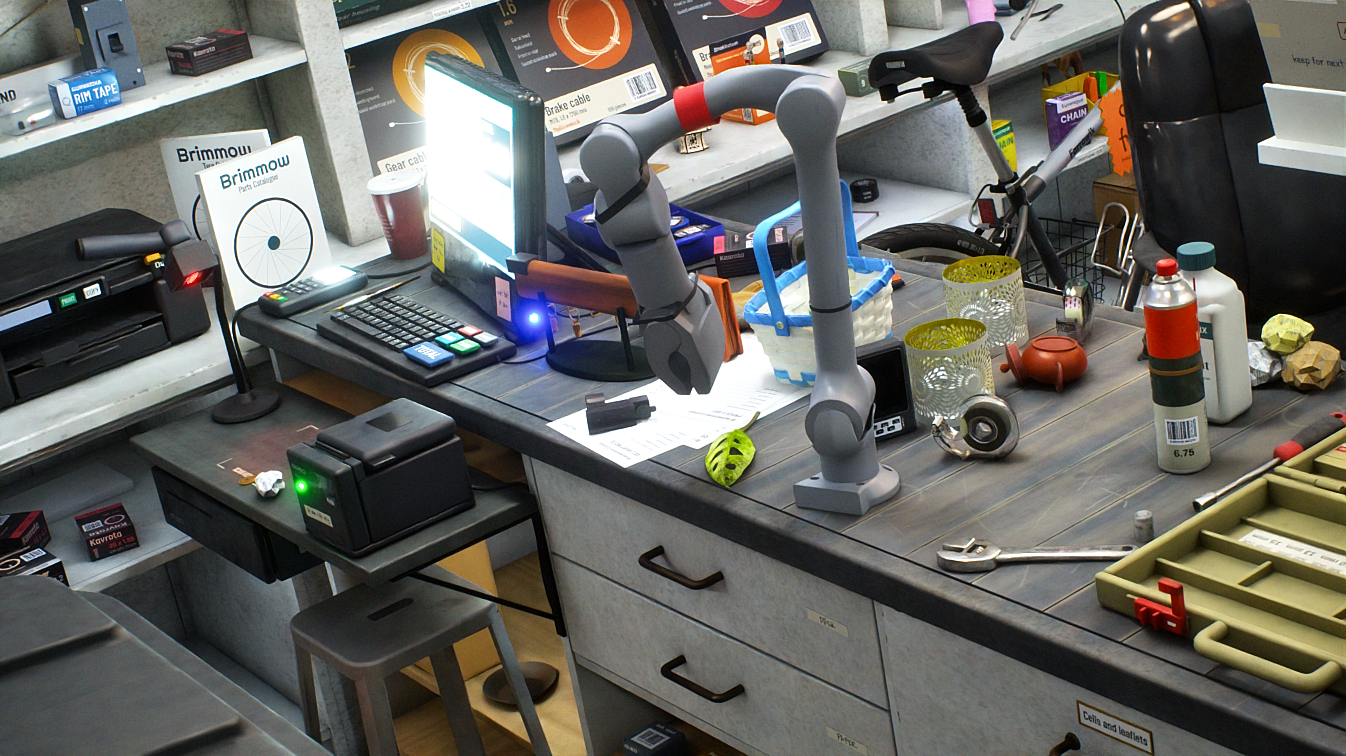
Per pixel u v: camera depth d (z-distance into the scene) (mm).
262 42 3905
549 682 3372
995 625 2124
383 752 2901
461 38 4159
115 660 1713
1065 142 4019
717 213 4665
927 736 2320
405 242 3542
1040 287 2968
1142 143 3541
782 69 2268
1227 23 3495
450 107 3235
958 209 4419
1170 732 1992
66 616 1770
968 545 2238
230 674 4005
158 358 3517
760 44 4311
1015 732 2188
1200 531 2157
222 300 3304
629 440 2690
